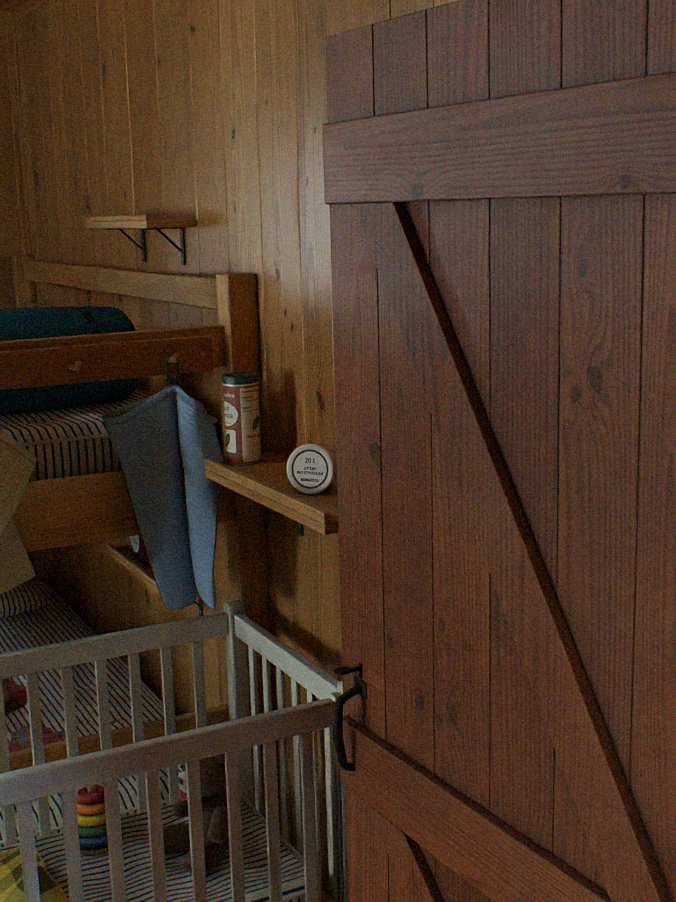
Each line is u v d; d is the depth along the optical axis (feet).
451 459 5.291
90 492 8.205
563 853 5.019
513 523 4.953
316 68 7.355
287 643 8.774
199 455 8.000
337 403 6.246
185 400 8.034
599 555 4.598
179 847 7.873
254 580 8.869
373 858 6.510
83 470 8.393
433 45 5.130
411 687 5.941
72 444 8.326
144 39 9.989
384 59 5.472
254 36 8.104
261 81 8.071
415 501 5.701
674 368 4.138
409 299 5.428
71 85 12.001
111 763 6.490
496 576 5.102
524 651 4.992
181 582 8.262
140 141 10.360
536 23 4.537
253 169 8.347
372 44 5.547
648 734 4.475
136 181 10.571
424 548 5.682
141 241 10.568
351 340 6.042
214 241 9.128
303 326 7.930
